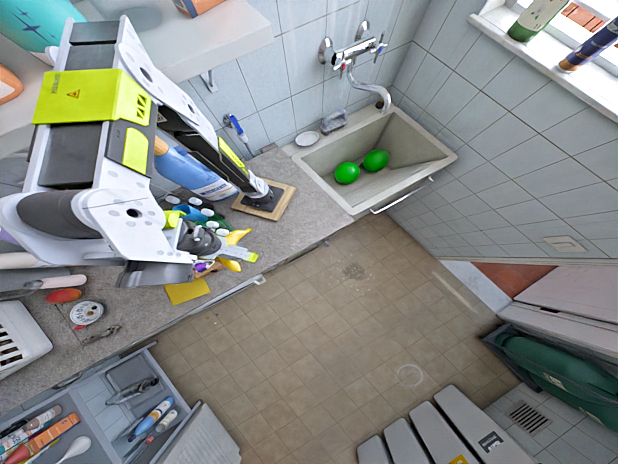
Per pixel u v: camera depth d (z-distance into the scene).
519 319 1.248
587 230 0.583
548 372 0.970
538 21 0.386
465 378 1.319
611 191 0.482
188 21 0.230
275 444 1.246
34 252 0.115
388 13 0.453
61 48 0.138
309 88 0.536
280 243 0.600
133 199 0.130
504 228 0.803
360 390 1.306
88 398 1.086
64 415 0.852
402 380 1.317
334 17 0.401
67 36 0.140
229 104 0.459
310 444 1.246
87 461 0.819
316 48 0.442
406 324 1.388
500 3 0.439
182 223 0.187
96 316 0.551
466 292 1.431
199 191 0.524
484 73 0.501
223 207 0.623
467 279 1.449
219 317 1.398
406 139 0.793
